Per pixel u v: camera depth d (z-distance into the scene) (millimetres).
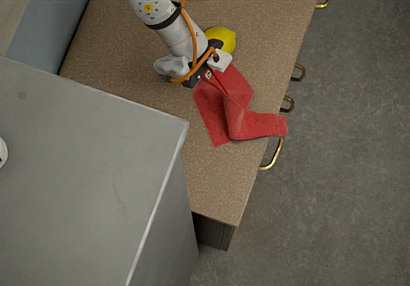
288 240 2569
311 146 2638
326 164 2625
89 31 1814
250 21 1821
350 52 2711
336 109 2666
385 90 2682
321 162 2626
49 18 1616
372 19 2738
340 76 2692
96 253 819
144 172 838
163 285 1468
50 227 825
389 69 2698
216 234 2079
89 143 845
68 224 826
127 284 814
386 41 2721
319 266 2551
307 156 2630
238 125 1734
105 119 851
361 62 2703
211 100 1759
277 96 1782
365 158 2630
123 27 1816
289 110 2138
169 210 1098
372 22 2736
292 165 2623
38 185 835
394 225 2581
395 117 2661
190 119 1769
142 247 824
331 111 2665
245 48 1806
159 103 1777
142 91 1783
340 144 2640
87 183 836
